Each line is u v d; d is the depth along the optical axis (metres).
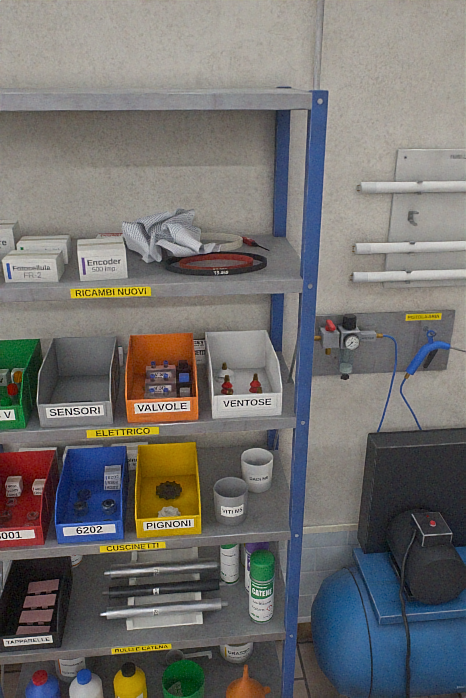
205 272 1.220
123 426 1.294
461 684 1.686
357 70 1.410
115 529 1.411
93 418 1.291
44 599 1.665
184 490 1.591
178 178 1.466
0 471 1.588
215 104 1.055
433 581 1.607
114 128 1.406
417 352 1.678
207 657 1.939
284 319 1.645
